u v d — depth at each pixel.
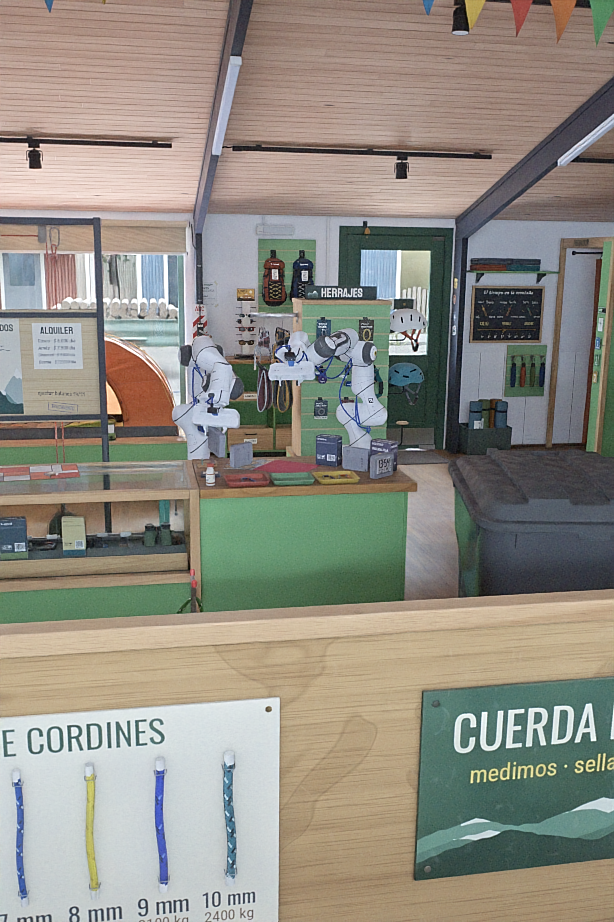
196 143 6.505
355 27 4.966
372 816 1.033
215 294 8.279
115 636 0.925
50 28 4.865
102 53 5.154
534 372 8.921
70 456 7.442
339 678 0.986
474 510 2.656
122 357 7.651
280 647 0.965
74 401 5.388
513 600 1.016
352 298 5.766
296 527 3.819
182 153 6.683
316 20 4.878
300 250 8.316
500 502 2.608
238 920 1.027
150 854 0.988
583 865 1.103
